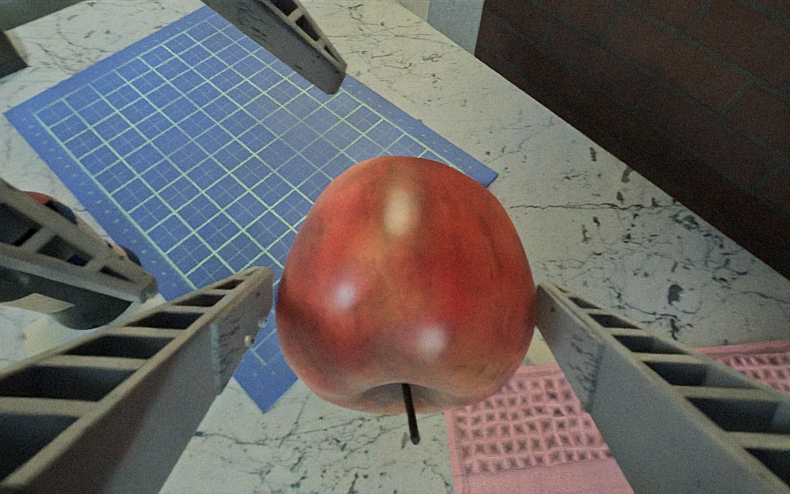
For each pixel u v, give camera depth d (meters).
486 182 0.330
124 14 0.434
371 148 0.346
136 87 0.378
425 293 0.082
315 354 0.091
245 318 0.091
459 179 0.103
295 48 0.126
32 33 0.419
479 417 0.247
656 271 0.297
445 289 0.083
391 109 0.367
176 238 0.304
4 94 0.377
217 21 0.425
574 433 0.243
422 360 0.084
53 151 0.342
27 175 0.334
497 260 0.091
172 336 0.069
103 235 0.308
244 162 0.338
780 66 0.493
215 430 0.245
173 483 0.232
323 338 0.088
